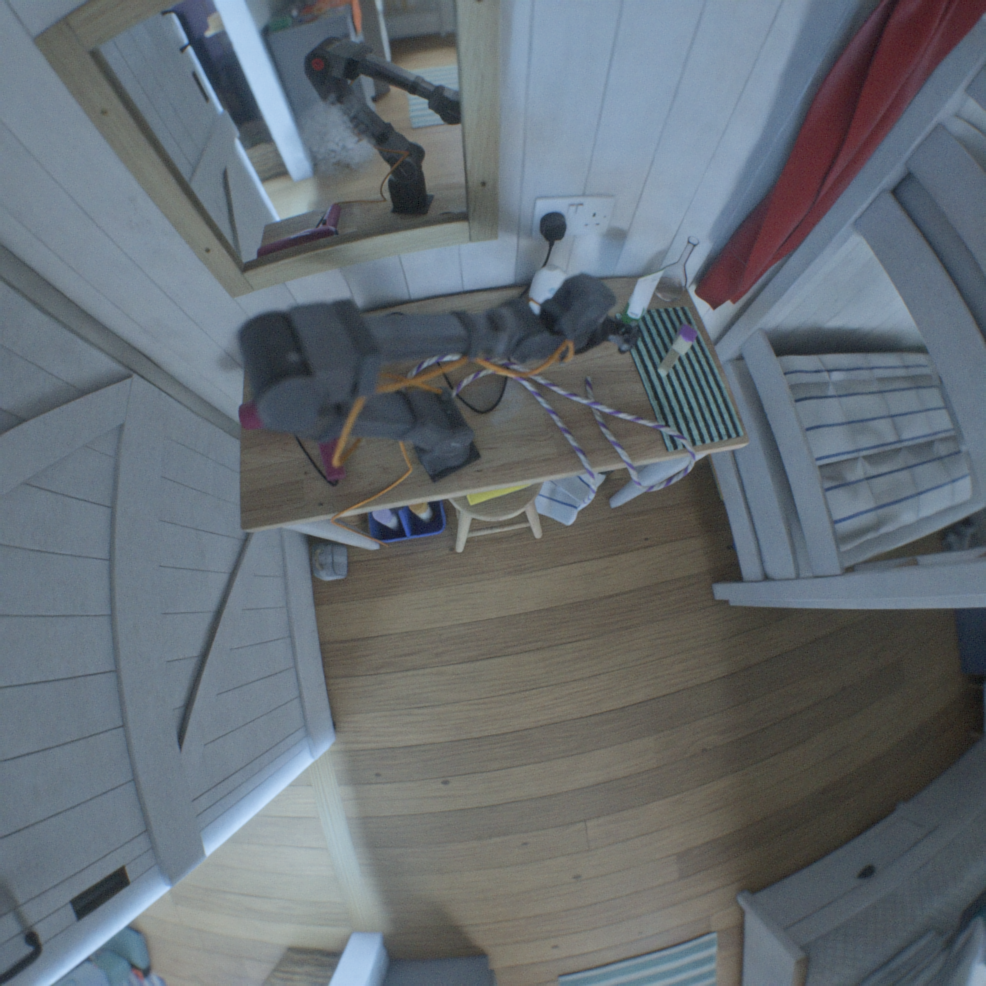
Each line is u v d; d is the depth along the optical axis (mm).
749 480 1066
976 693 1144
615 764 1203
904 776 1090
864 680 1223
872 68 218
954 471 879
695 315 749
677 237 670
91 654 435
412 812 1170
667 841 1117
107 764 394
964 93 191
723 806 1140
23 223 304
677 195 565
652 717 1239
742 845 1091
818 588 805
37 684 326
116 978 685
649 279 617
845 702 1208
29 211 295
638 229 646
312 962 919
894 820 978
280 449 687
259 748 802
